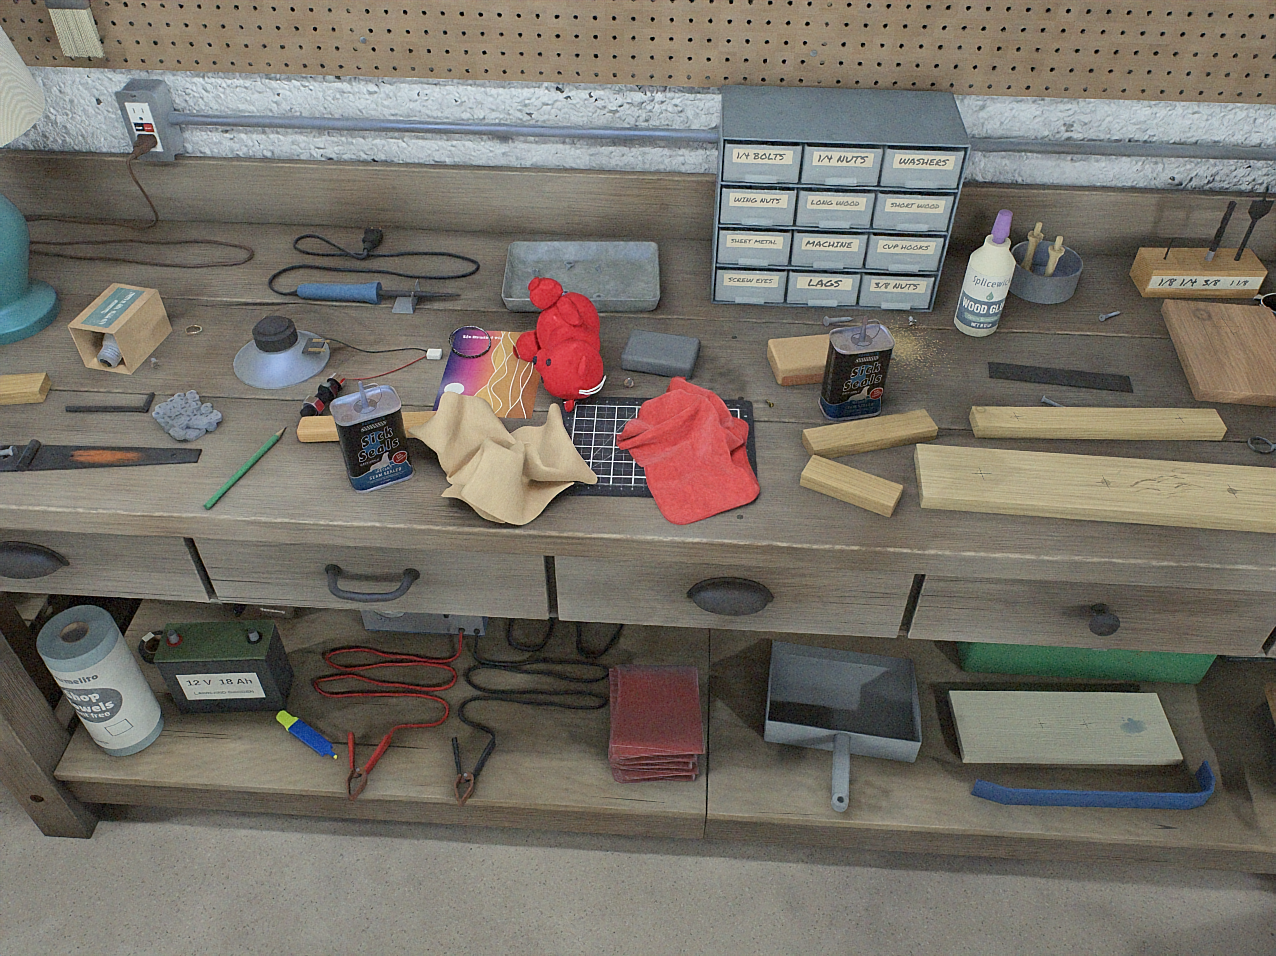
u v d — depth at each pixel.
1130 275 1.555
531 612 1.324
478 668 1.891
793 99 1.406
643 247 1.569
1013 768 1.755
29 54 1.484
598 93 1.507
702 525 1.188
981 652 1.851
